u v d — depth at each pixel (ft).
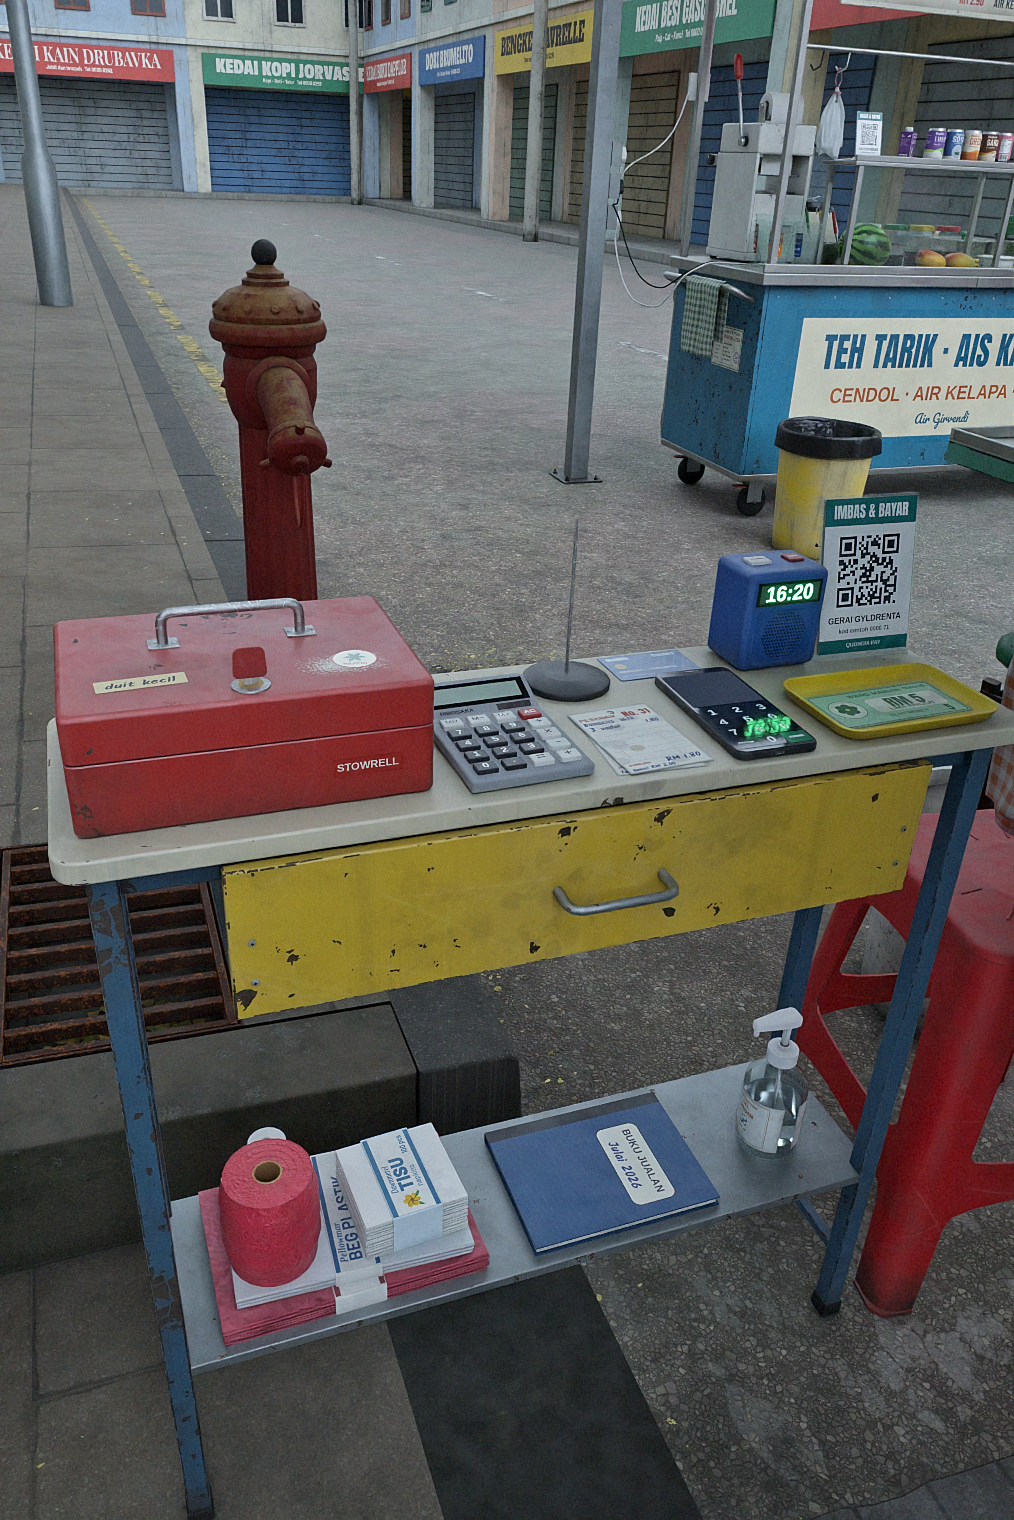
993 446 3.641
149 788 2.455
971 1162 4.215
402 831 2.624
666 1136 4.149
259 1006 2.690
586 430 15.707
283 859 2.550
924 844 4.503
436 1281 3.612
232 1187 3.339
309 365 7.508
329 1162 3.869
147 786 2.451
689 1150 4.094
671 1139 4.137
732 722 3.054
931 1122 4.154
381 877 2.638
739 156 13.816
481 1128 4.201
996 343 14.509
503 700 3.071
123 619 2.819
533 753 2.827
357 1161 3.696
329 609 2.939
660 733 3.030
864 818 3.101
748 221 13.819
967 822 3.381
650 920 3.001
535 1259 3.708
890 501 3.458
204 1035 4.871
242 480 7.893
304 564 8.134
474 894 2.756
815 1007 4.971
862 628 3.549
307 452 6.972
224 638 2.737
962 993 3.981
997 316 14.327
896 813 3.135
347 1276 3.498
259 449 7.666
